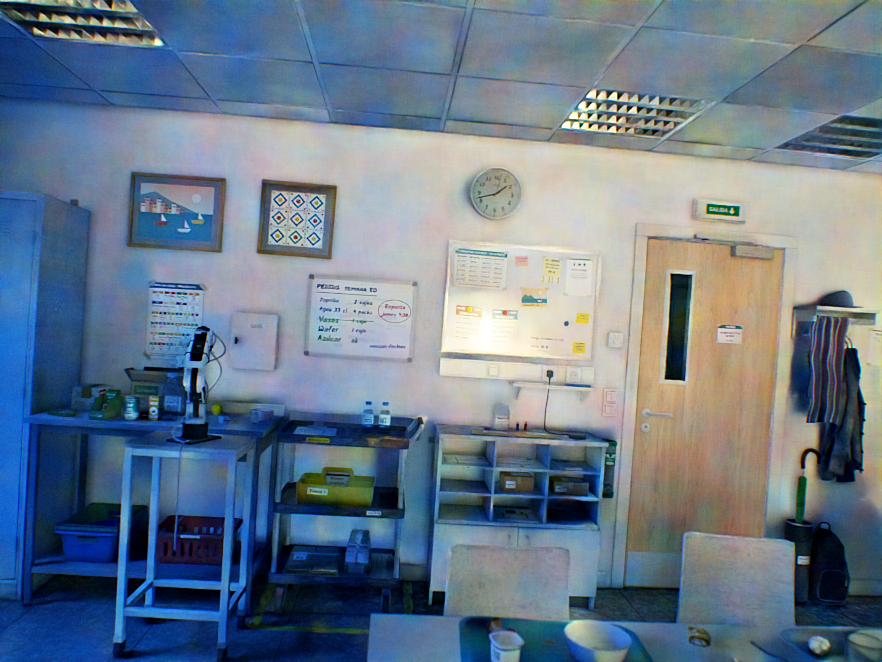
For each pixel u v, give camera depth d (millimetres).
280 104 3355
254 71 2901
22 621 2842
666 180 3732
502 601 1898
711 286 3758
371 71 2820
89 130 3511
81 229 3410
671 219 3737
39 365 3087
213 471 3577
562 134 3517
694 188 3744
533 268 3673
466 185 3654
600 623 1423
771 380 3789
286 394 3599
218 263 3566
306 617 3102
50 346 3177
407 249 3636
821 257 3802
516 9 2192
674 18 2173
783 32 2208
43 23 2534
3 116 3478
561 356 3685
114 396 3120
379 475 3639
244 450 2759
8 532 3028
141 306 3541
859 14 2049
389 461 3642
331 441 3103
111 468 3539
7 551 3028
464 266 3646
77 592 3181
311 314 3594
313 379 3609
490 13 2231
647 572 3750
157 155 3537
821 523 3766
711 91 2774
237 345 3492
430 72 2807
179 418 3223
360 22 2363
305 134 3590
